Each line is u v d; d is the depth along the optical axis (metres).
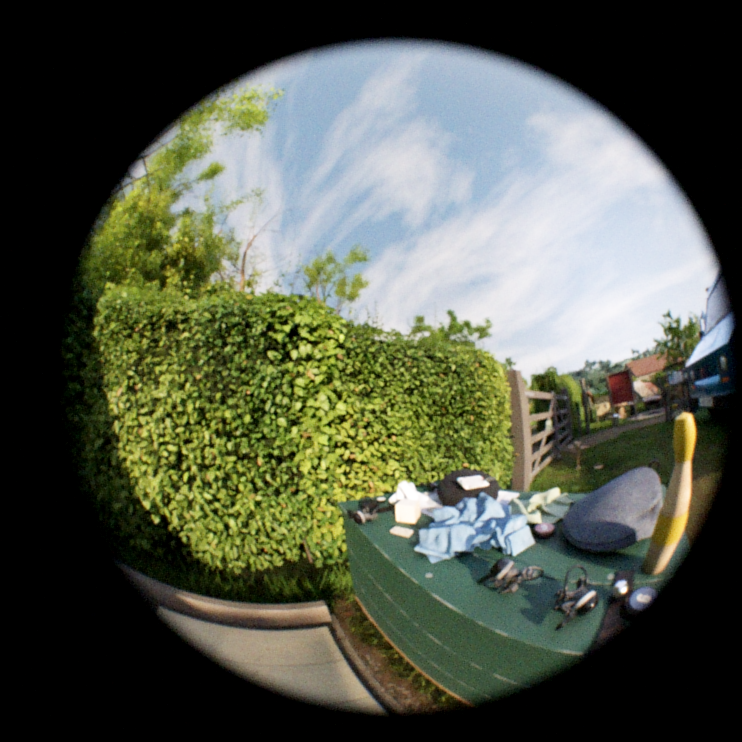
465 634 0.084
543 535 0.216
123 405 0.214
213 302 0.577
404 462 1.054
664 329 7.450
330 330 0.976
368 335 1.277
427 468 1.097
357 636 0.223
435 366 1.362
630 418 2.998
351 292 10.856
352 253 9.934
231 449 0.589
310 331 0.943
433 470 1.254
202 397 0.592
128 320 0.300
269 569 0.505
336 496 0.737
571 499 0.311
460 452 1.251
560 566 0.122
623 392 2.847
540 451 1.792
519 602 0.091
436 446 1.309
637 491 0.106
